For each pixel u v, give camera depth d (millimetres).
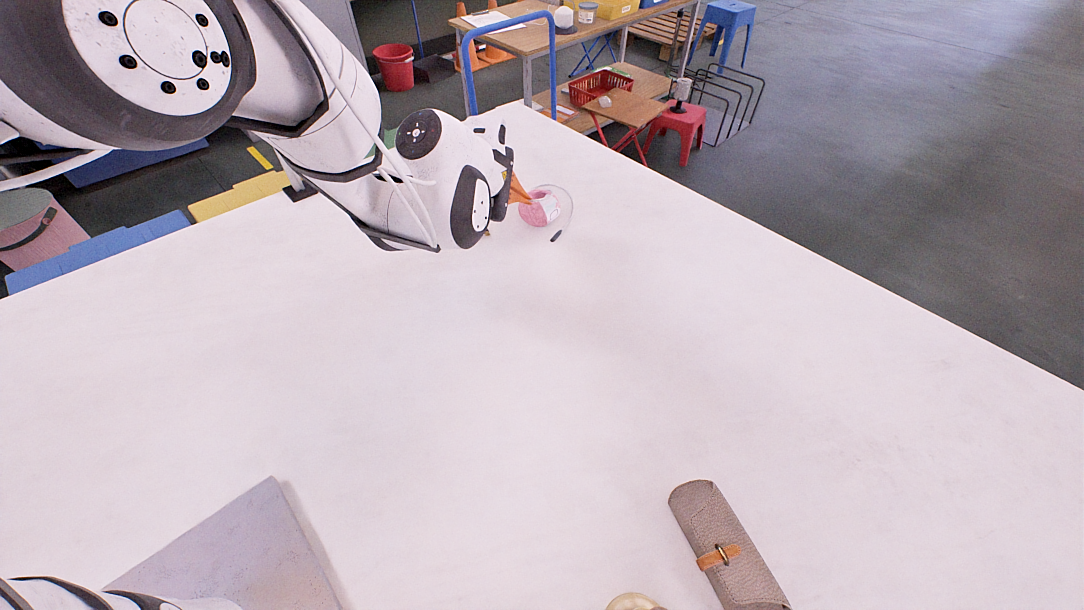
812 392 684
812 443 628
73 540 534
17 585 253
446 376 696
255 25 299
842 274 862
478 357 721
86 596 312
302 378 690
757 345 744
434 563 523
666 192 1042
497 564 523
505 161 678
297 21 303
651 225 957
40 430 627
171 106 220
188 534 525
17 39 179
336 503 567
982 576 520
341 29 2841
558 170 1100
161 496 570
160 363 706
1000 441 634
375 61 3549
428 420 645
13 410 648
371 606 494
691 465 605
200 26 221
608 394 678
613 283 838
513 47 1983
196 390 674
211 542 520
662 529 551
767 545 540
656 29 4063
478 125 681
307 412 652
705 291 827
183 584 491
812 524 556
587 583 511
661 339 750
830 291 831
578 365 713
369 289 820
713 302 808
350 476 590
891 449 624
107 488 575
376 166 446
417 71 3514
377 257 879
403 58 3219
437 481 587
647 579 514
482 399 669
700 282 842
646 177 1084
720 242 922
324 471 594
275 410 653
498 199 742
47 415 643
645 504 570
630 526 552
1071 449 627
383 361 713
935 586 513
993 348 745
